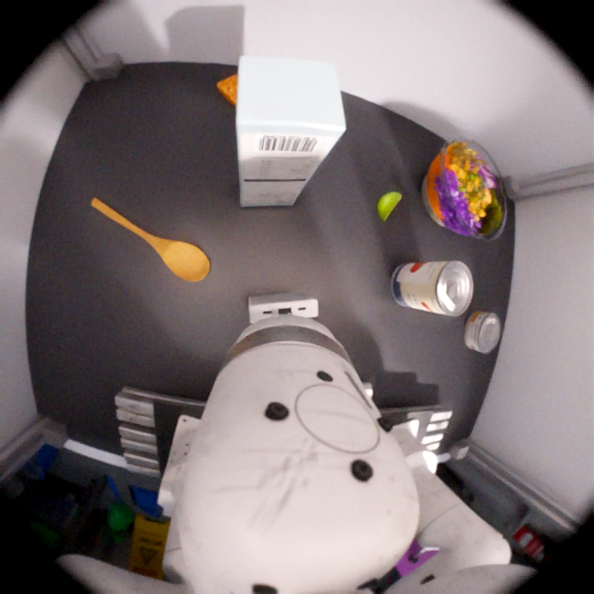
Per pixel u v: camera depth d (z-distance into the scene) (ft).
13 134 0.415
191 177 0.965
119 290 0.940
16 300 0.714
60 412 0.881
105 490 3.219
